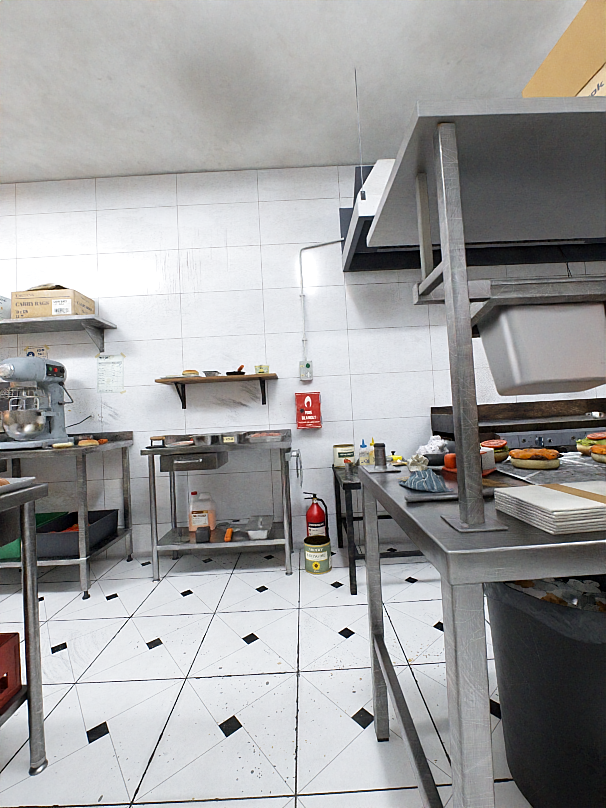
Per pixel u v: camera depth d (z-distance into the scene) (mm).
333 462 2636
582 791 756
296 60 1872
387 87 2061
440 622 1625
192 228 2693
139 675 1382
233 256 2688
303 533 2615
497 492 577
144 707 1223
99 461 2621
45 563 2009
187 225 2694
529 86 807
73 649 1559
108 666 1440
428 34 1767
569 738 766
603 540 430
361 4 1618
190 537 2322
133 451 2626
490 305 703
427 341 2676
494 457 994
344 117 2264
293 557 2457
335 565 2294
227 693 1271
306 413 2564
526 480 770
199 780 962
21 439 2164
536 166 642
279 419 2645
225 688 1295
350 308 2680
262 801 901
